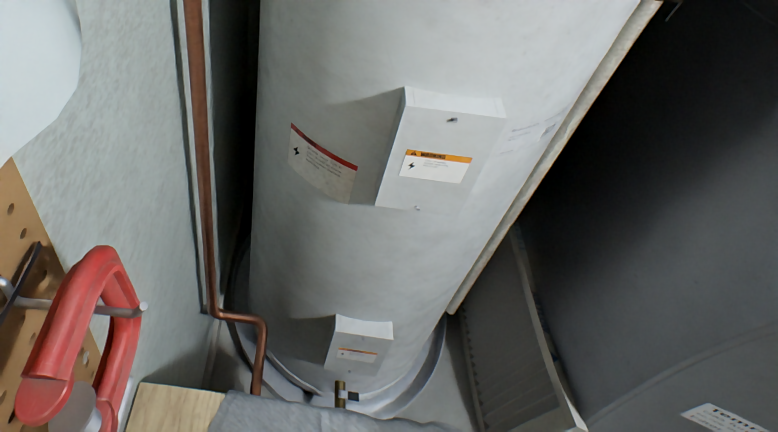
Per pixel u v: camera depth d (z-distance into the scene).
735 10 0.838
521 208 1.121
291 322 1.241
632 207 1.001
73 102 0.390
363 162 0.769
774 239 0.778
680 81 0.915
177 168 0.770
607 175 1.081
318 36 0.684
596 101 1.148
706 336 0.871
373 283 0.980
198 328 1.192
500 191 0.820
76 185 0.414
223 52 1.070
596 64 0.695
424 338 1.291
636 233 0.987
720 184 0.835
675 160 0.911
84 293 0.270
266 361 1.505
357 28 0.631
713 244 0.847
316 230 0.945
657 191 0.944
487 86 0.627
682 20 0.927
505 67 0.607
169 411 0.671
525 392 1.300
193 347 1.151
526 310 1.325
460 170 0.687
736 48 0.828
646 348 0.973
